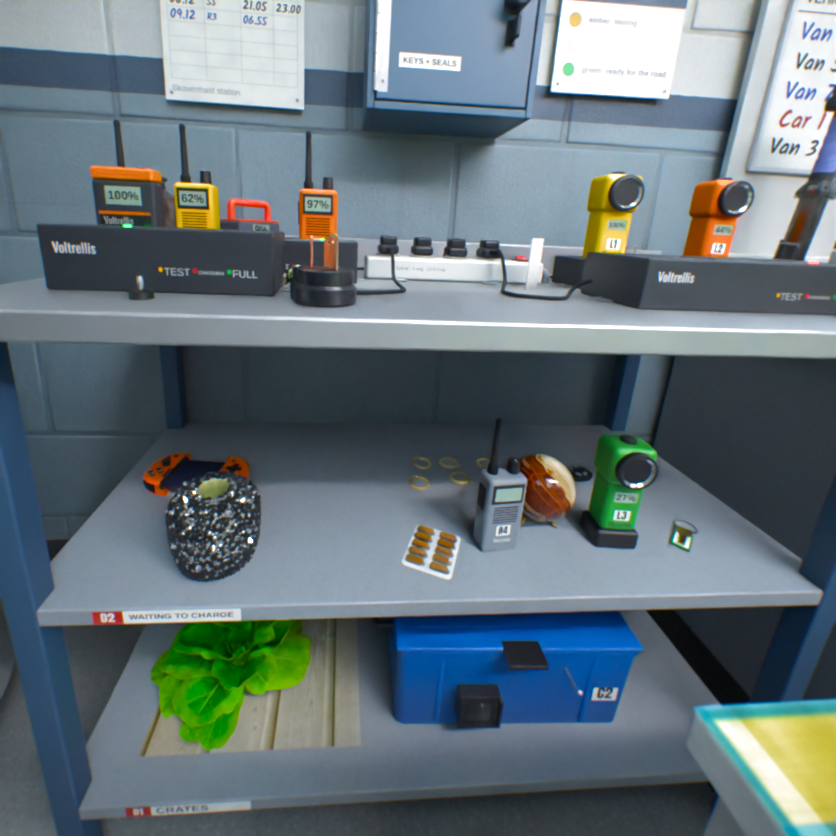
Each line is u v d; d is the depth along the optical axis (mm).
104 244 441
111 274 450
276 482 721
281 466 769
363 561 557
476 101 672
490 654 619
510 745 645
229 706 649
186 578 519
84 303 386
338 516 642
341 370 954
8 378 420
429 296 516
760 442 775
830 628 557
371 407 984
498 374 982
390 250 628
